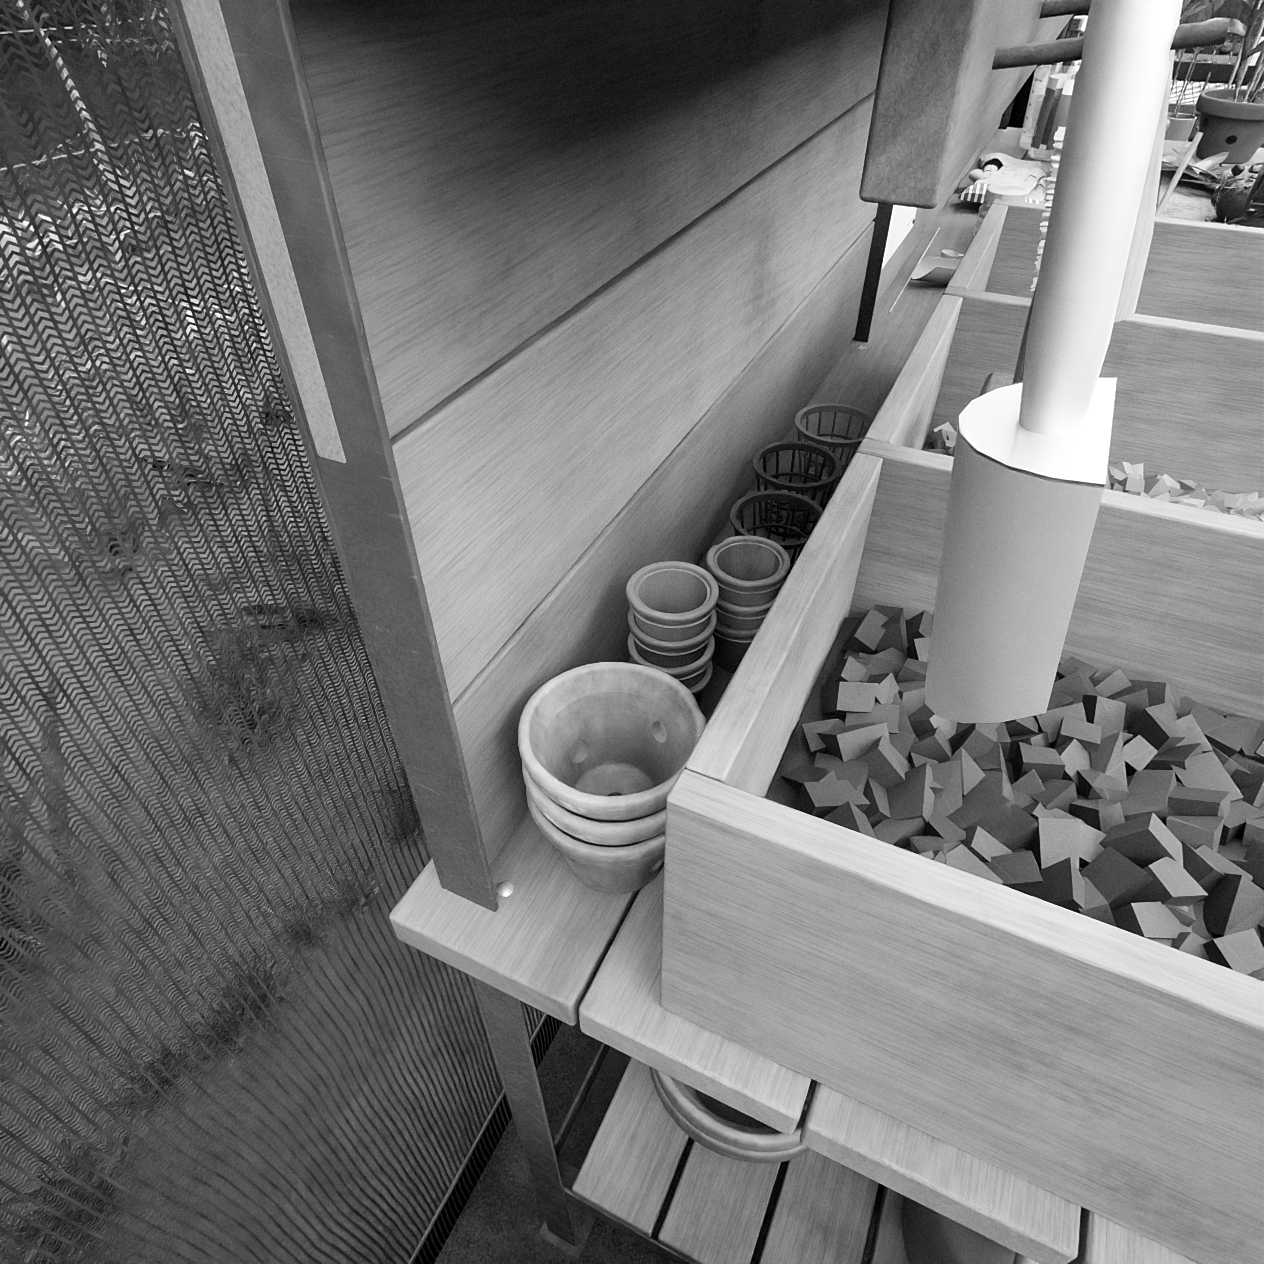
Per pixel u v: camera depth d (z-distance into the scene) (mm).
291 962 597
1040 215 900
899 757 463
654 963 471
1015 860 408
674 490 622
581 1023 462
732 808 319
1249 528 453
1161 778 451
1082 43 208
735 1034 430
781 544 659
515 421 389
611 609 575
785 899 330
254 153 231
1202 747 475
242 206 245
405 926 492
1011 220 915
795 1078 425
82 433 2207
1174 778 452
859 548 537
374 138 263
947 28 180
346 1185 780
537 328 383
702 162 496
